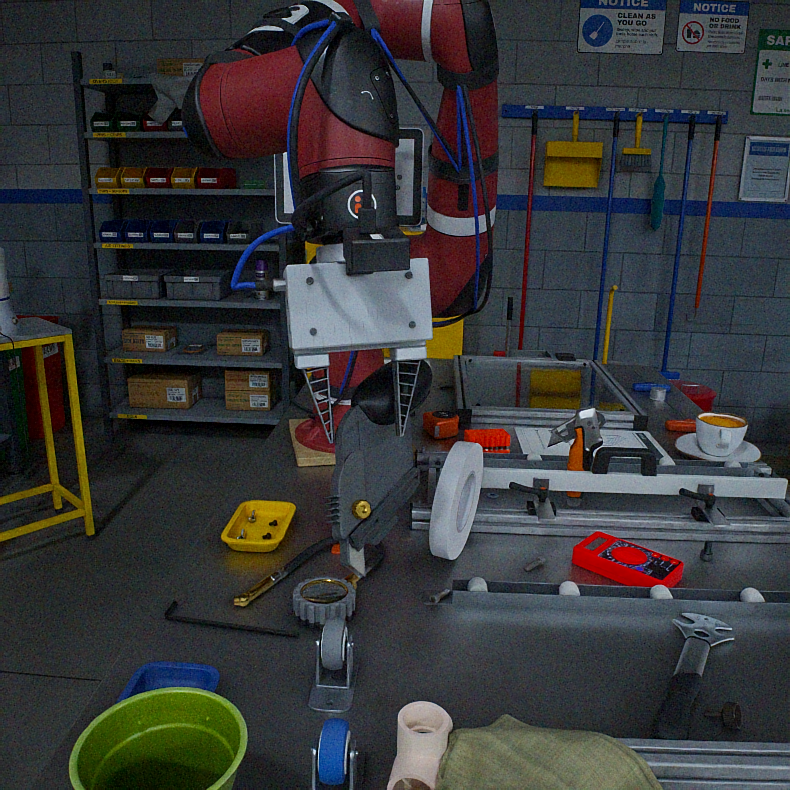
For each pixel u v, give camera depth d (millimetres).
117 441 3699
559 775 543
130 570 2464
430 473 1144
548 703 673
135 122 3255
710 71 3344
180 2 3412
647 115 3408
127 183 3340
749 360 3729
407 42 895
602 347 3763
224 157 644
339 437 618
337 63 556
